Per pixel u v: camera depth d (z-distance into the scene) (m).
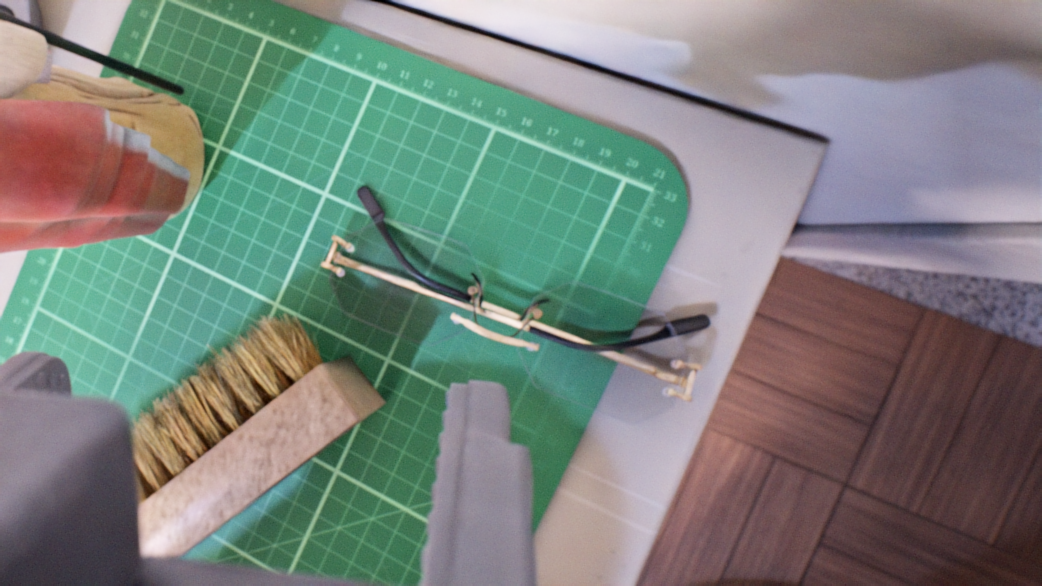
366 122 0.346
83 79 0.308
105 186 0.249
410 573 0.335
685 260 0.313
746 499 0.964
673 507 0.986
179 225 0.370
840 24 0.194
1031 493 0.885
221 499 0.310
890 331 0.927
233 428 0.318
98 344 0.380
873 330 0.932
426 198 0.338
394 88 0.343
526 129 0.328
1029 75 0.183
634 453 0.316
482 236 0.331
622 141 0.317
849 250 0.558
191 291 0.367
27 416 0.087
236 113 0.364
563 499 0.323
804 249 0.668
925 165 0.295
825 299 0.947
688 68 0.284
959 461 0.905
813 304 0.950
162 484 0.326
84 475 0.080
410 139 0.341
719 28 0.230
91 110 0.221
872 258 0.554
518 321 0.323
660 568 0.988
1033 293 0.890
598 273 0.318
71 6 0.394
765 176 0.306
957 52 0.185
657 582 0.988
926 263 0.479
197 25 0.370
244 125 0.362
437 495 0.131
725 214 0.310
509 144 0.329
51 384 0.190
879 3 0.175
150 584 0.094
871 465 0.929
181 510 0.315
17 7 0.399
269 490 0.347
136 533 0.091
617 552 0.317
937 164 0.288
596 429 0.320
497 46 0.336
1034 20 0.156
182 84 0.371
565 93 0.328
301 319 0.352
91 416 0.086
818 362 0.947
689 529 0.980
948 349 0.911
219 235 0.364
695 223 0.313
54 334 0.387
